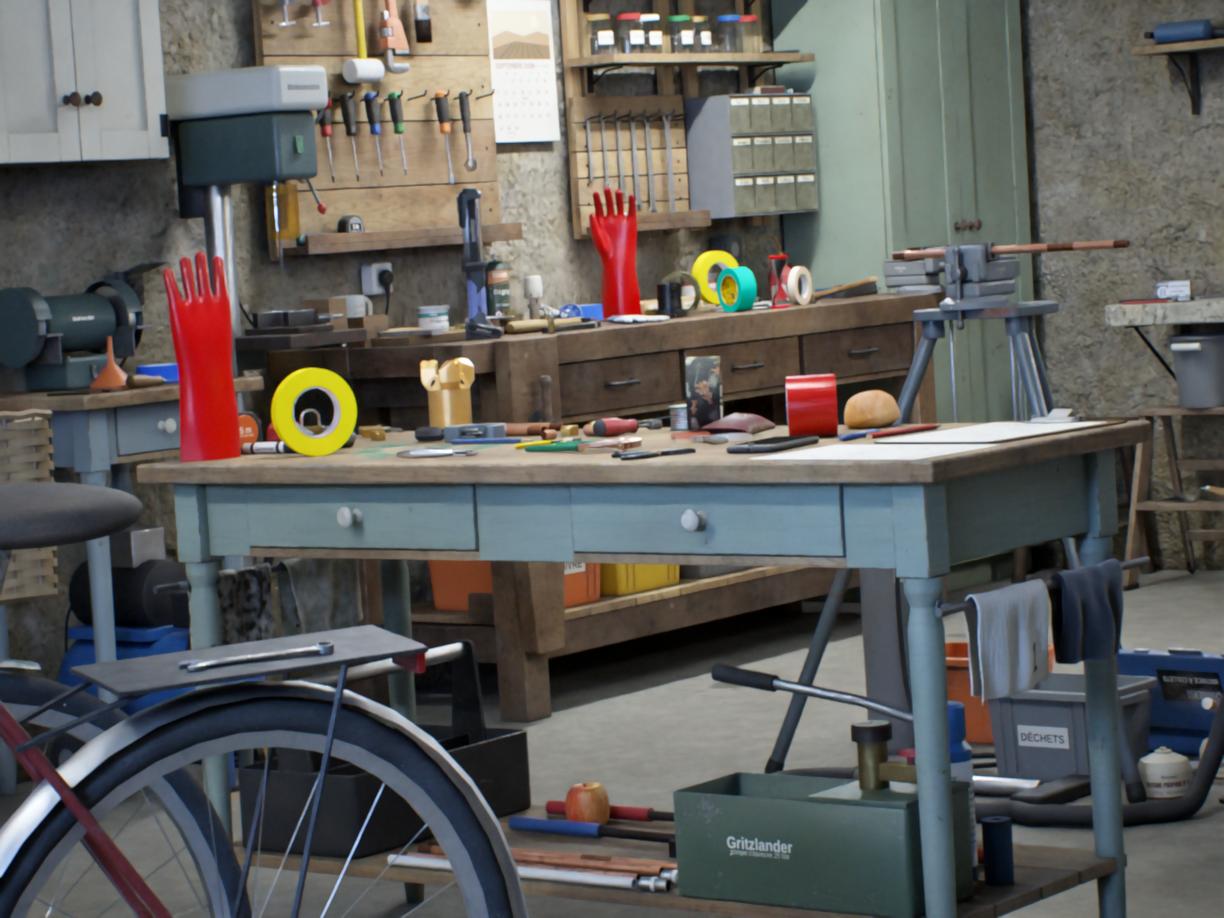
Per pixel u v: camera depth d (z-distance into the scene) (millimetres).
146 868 6290
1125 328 10025
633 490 4792
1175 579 9761
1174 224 9883
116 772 3343
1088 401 10139
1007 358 10013
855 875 4592
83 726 3864
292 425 5286
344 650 3458
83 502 3238
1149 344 9700
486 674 8682
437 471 4954
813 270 9677
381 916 5700
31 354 7125
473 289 7824
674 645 9014
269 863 5332
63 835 3325
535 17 8815
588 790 5359
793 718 6713
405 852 5205
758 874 4700
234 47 7936
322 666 3405
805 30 9616
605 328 8051
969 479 4576
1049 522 4747
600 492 4832
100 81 7275
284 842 5341
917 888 4549
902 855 4538
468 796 3625
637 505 4790
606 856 5062
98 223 7586
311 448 5297
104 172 7605
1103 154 10035
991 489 4622
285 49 8005
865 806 4571
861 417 5074
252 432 5488
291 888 6000
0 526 3177
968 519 4573
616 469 4734
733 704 7867
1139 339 9996
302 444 5292
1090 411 10125
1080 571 4708
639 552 4796
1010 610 4533
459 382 5552
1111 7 9964
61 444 7036
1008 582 9959
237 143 7551
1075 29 10046
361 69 8115
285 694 3432
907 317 9099
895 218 9510
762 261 9678
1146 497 9655
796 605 9549
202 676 3345
